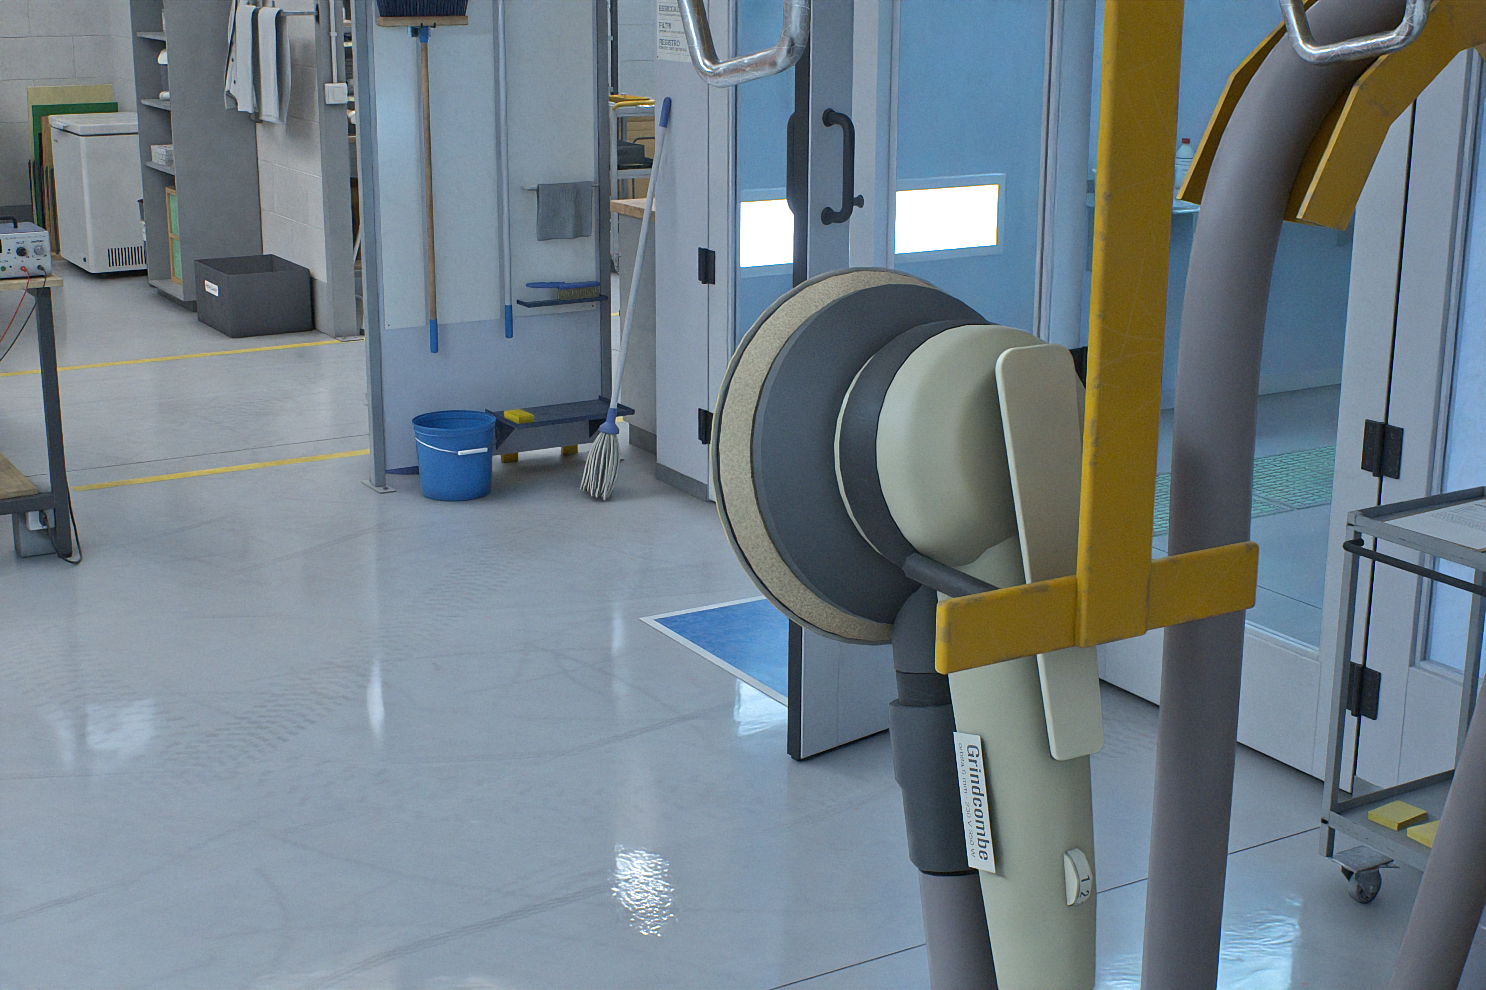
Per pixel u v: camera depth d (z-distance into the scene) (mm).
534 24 6918
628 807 4449
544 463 7358
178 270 10685
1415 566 3631
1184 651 818
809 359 758
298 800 4476
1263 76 778
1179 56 650
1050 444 714
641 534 6487
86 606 5766
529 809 4436
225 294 9616
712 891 4058
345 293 9598
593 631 5577
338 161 9434
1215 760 828
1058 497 716
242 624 5621
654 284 7308
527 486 7048
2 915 3942
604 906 3993
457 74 6817
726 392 771
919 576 723
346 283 9589
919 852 783
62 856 4197
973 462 713
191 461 7365
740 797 4503
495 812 4420
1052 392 715
